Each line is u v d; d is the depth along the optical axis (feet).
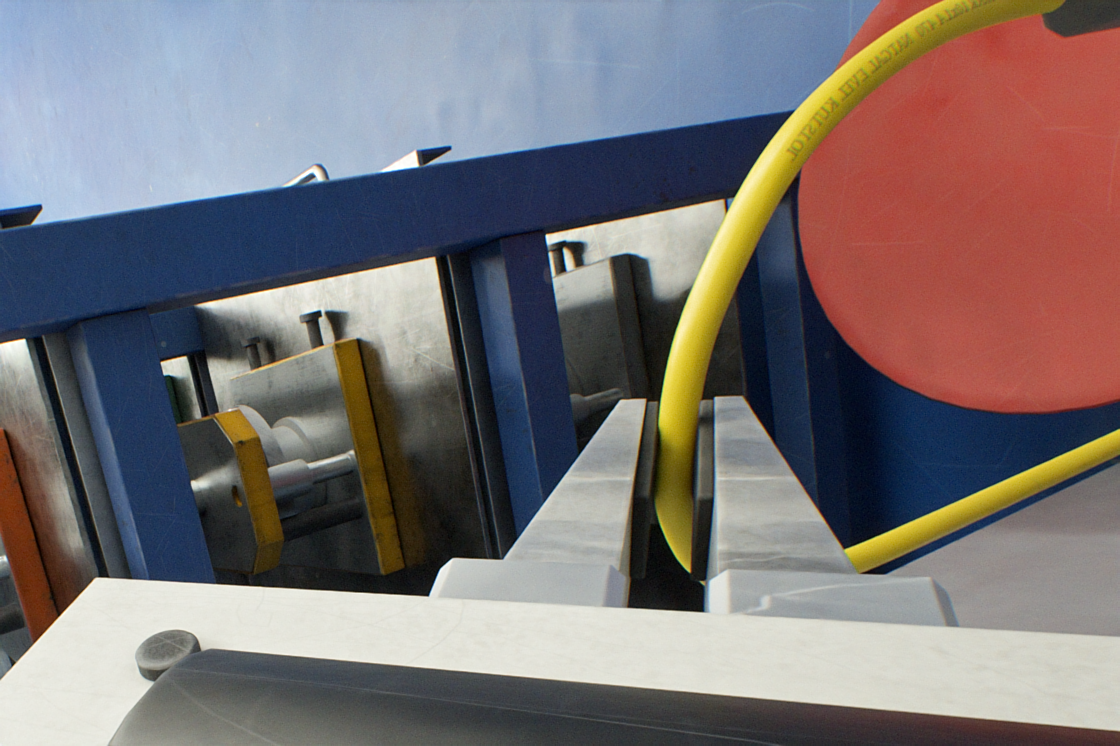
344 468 3.038
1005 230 1.911
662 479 0.459
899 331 2.147
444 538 2.881
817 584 0.277
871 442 3.414
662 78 3.699
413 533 3.026
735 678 0.221
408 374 2.785
